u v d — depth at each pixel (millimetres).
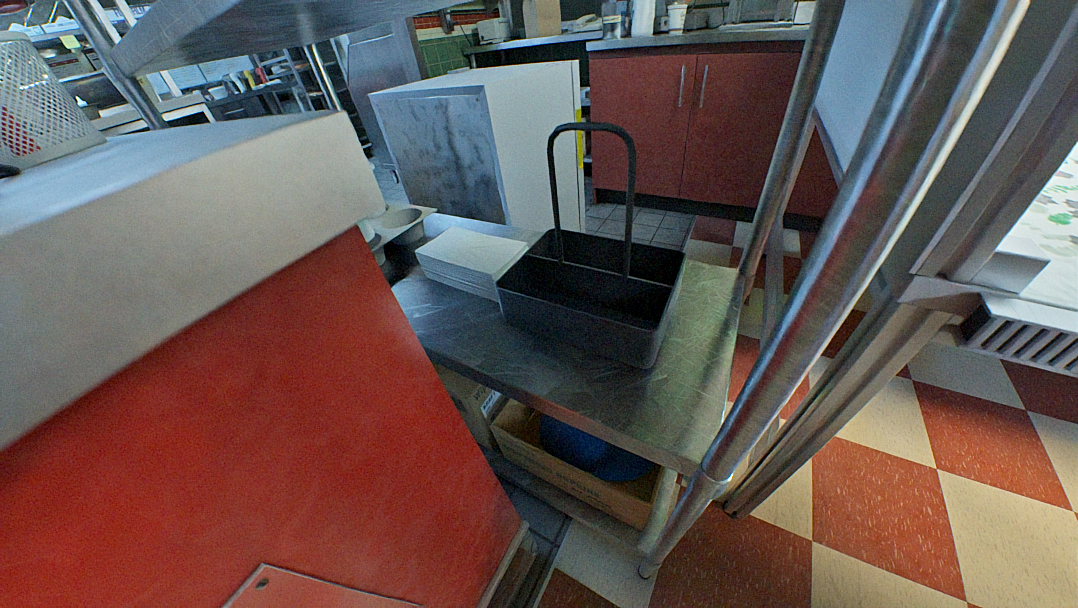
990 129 197
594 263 508
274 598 161
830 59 769
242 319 128
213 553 134
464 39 2107
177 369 112
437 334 445
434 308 489
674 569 672
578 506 624
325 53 3297
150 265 82
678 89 1443
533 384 366
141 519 109
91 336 74
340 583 206
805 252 1473
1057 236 280
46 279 65
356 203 131
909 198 99
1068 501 617
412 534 266
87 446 93
